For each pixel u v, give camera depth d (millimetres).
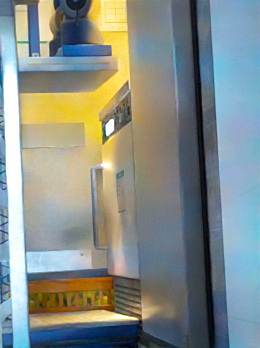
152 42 2657
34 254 4169
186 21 2410
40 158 4206
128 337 3117
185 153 2385
